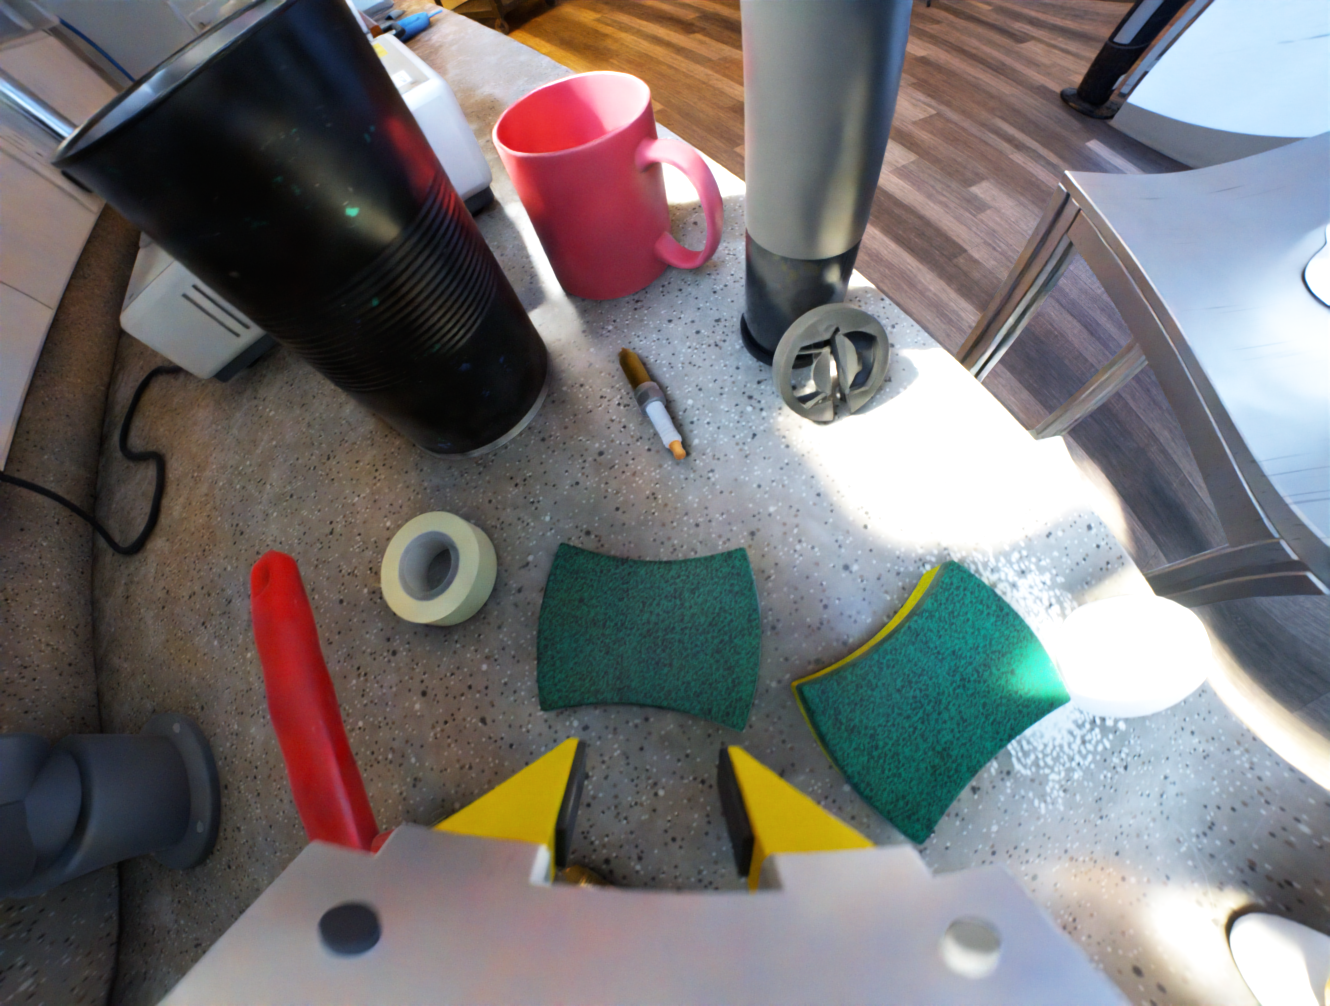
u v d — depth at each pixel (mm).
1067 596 171
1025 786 150
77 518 303
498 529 235
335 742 148
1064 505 184
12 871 126
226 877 193
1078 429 1031
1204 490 885
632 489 229
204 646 248
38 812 136
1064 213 356
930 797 137
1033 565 178
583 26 2393
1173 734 137
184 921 186
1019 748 156
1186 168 1246
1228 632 762
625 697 170
